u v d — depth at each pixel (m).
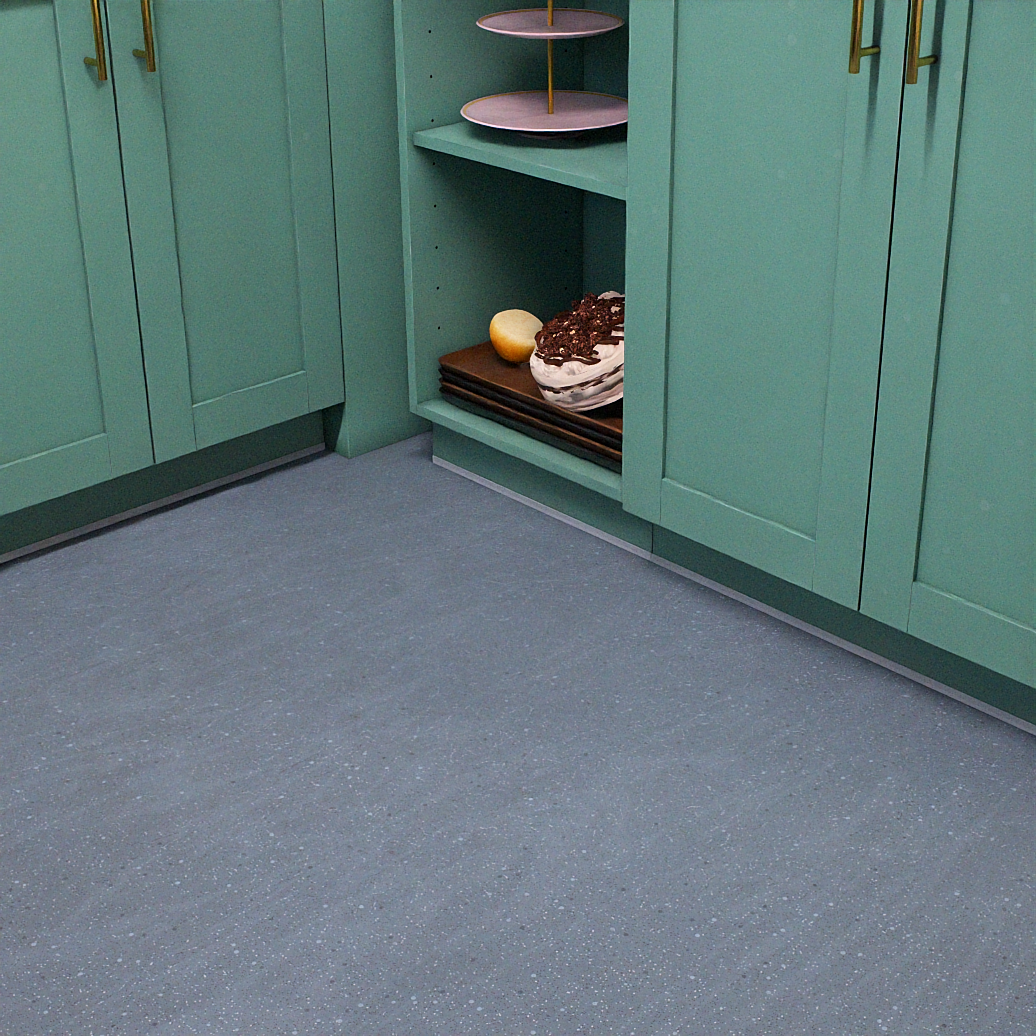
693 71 2.010
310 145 2.496
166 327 2.425
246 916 1.726
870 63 1.814
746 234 2.028
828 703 2.077
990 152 1.749
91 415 2.394
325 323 2.622
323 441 2.781
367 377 2.719
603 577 2.377
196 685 2.129
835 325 1.961
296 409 2.637
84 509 2.504
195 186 2.392
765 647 2.200
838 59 1.853
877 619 2.052
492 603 2.313
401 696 2.102
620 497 2.360
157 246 2.371
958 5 1.714
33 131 2.196
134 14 2.232
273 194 2.488
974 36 1.721
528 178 2.656
